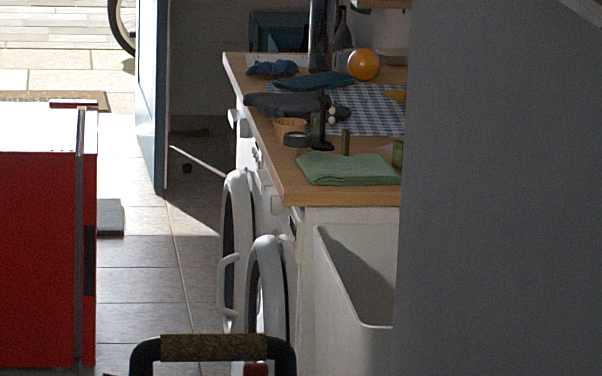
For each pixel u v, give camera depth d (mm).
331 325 3126
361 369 2850
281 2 7293
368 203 3420
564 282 1410
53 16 9750
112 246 5895
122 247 5889
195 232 6078
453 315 1801
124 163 6889
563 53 1414
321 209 3422
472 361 1719
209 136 7347
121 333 5127
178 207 6353
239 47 7322
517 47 1555
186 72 7322
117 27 8564
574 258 1383
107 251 5842
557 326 1430
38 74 8325
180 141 7246
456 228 1788
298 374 3513
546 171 1462
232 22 7289
